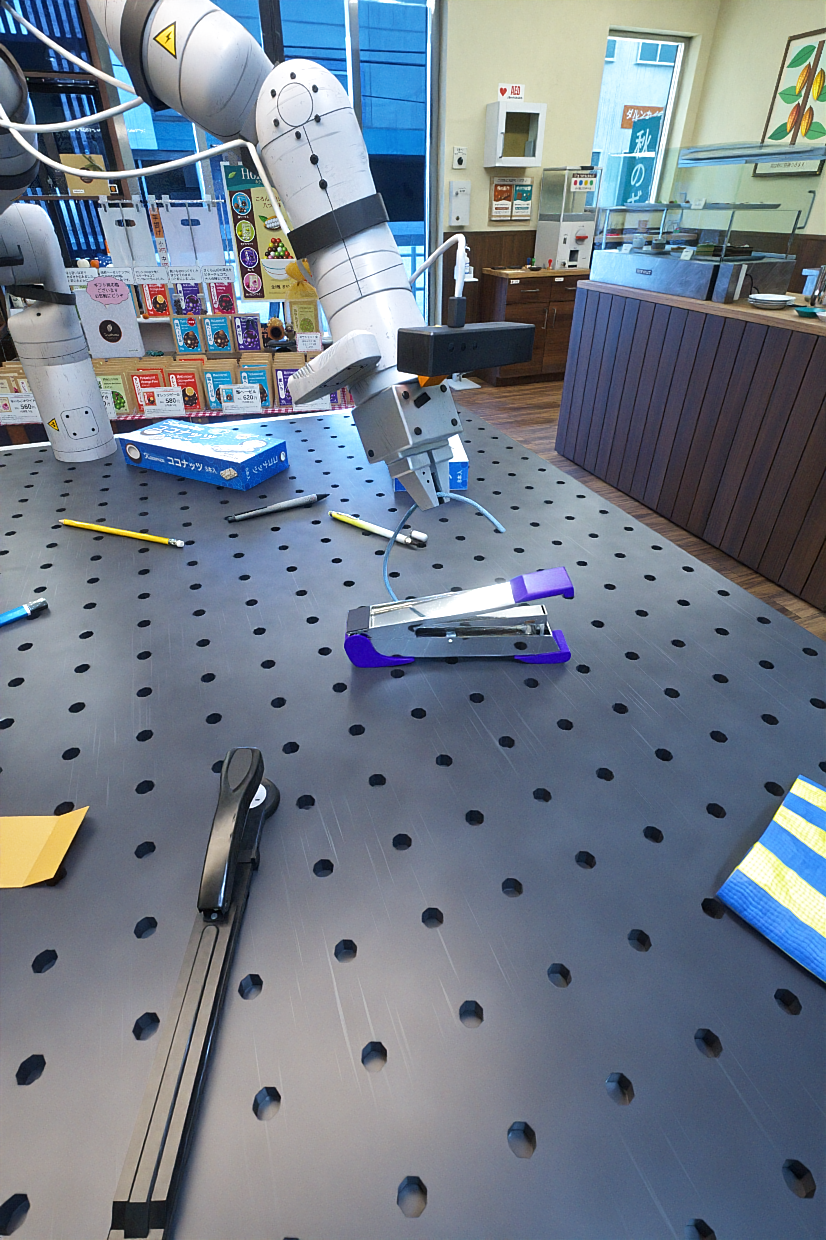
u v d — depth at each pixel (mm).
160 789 411
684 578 636
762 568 2338
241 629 563
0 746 444
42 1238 234
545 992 305
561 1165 251
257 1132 260
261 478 851
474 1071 278
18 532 728
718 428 2392
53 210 3601
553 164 4347
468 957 319
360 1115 265
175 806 399
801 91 3788
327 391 450
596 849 372
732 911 340
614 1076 280
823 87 3667
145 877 358
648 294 2583
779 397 2122
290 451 958
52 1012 298
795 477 2129
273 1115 274
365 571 650
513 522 747
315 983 309
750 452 2279
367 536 717
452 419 473
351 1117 264
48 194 3554
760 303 2222
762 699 483
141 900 346
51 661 525
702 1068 278
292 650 537
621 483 3011
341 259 422
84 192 3508
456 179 4173
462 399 4459
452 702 481
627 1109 266
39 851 371
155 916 338
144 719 466
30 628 565
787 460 2144
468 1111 266
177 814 394
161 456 869
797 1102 268
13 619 571
